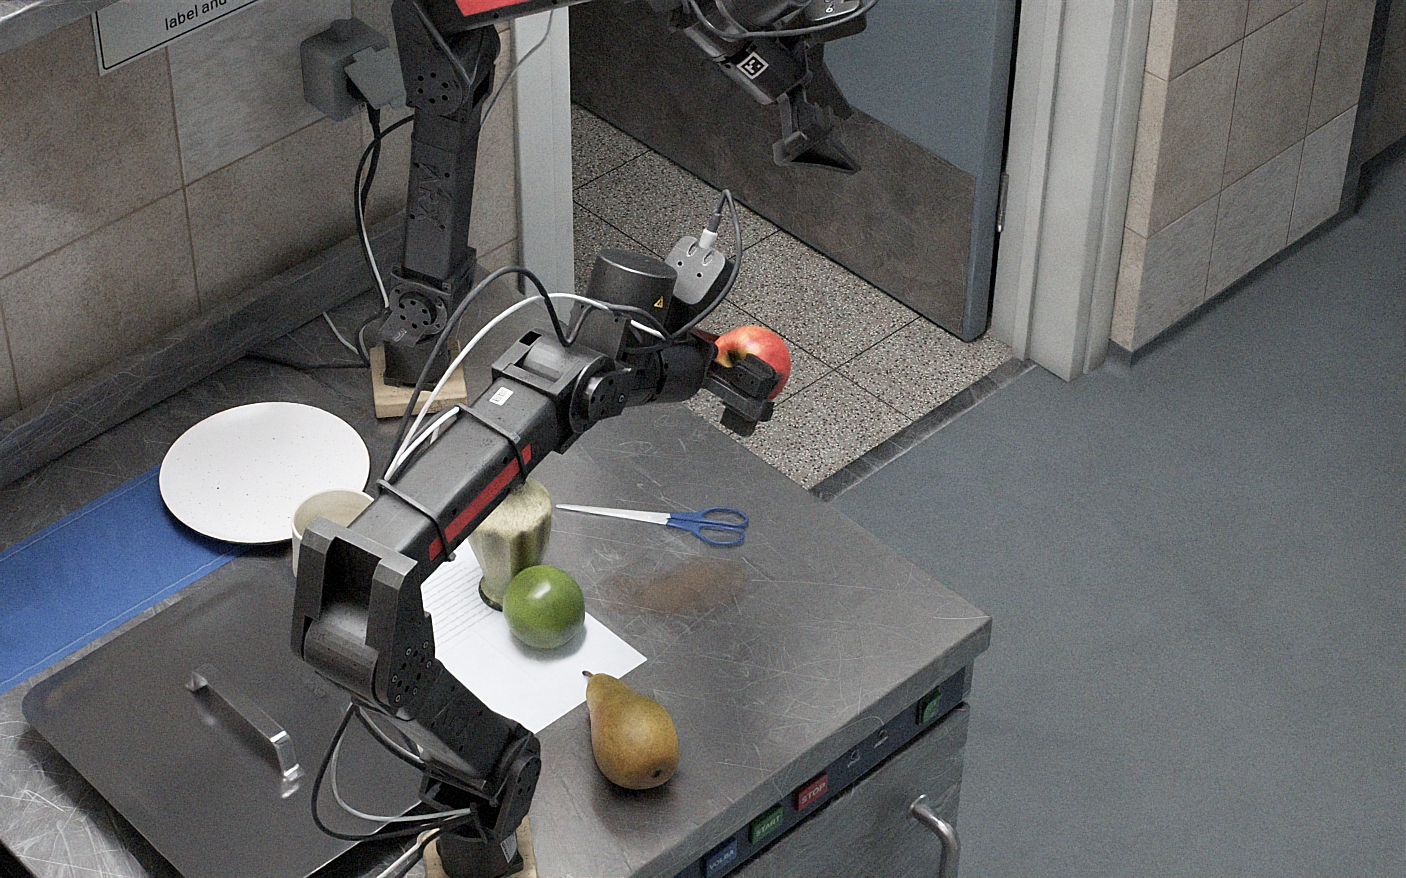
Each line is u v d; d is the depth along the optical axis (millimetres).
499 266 2958
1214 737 3466
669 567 2442
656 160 4441
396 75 2569
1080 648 3590
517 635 2334
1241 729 3476
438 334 2567
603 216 4321
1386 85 4310
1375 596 3666
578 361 1942
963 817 3362
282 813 2160
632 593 2416
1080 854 3315
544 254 2983
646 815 2216
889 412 3958
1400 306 4163
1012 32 3740
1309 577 3695
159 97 2486
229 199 2616
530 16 2776
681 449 2565
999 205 3933
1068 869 3297
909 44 3854
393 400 2583
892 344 4078
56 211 2464
